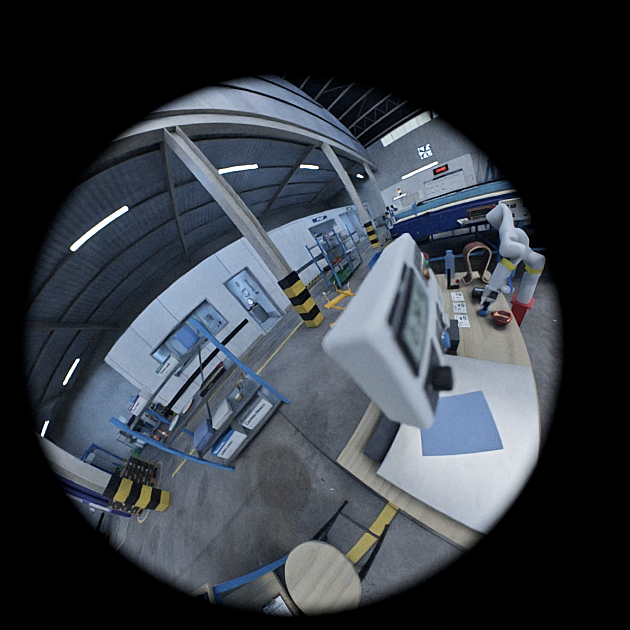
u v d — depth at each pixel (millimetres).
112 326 3432
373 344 74
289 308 4620
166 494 1278
